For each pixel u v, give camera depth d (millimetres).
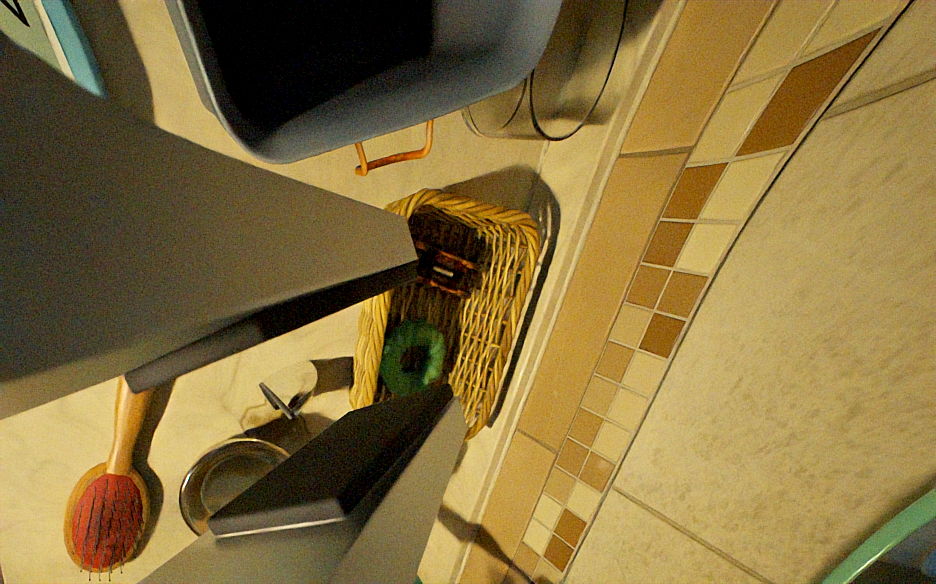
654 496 433
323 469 50
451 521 651
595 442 480
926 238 311
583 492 494
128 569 518
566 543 518
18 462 418
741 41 380
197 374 446
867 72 336
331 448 57
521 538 573
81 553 464
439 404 61
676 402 411
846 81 347
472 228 484
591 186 448
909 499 311
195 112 354
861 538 325
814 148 344
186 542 532
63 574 488
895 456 313
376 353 434
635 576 454
